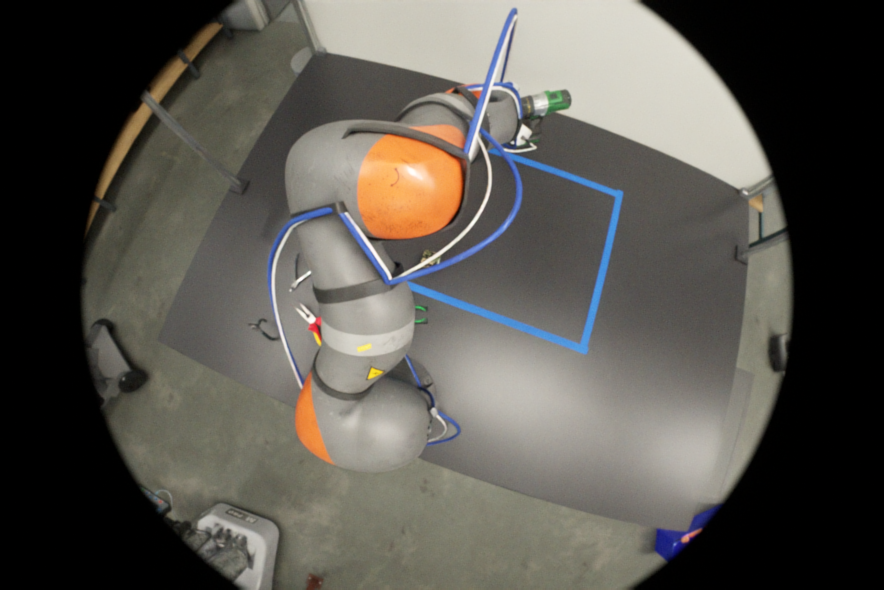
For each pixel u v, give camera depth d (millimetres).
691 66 723
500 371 921
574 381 915
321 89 1134
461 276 981
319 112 1110
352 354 404
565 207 1029
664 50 724
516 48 921
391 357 424
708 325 946
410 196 305
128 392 1622
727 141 893
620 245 1002
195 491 1601
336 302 381
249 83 2187
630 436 879
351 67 1156
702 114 855
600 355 930
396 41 1039
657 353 930
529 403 902
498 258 993
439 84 1134
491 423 891
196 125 2114
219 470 1632
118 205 1987
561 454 872
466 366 924
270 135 1092
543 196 1037
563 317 954
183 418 1690
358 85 1136
